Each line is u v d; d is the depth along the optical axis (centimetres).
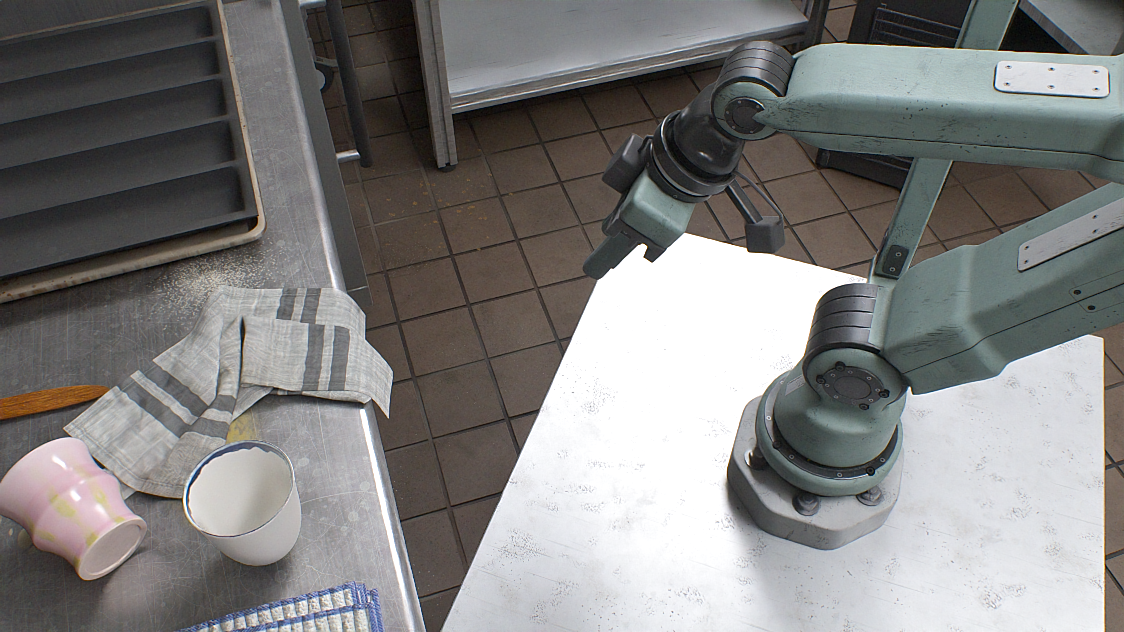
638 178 72.4
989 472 97.5
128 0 123.1
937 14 193.2
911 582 89.9
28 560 73.6
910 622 87.4
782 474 88.4
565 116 248.6
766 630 87.1
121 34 116.3
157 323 88.9
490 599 89.2
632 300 112.7
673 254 117.5
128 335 88.0
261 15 121.6
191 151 103.3
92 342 87.5
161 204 97.7
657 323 110.4
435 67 212.0
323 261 93.9
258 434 81.0
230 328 86.5
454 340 201.2
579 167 235.8
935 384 74.2
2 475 78.5
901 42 200.1
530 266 214.6
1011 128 56.8
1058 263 64.4
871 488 89.9
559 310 206.3
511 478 97.5
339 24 140.7
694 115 66.5
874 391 77.4
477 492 178.0
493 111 250.1
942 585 89.7
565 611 88.4
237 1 128.0
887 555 91.7
